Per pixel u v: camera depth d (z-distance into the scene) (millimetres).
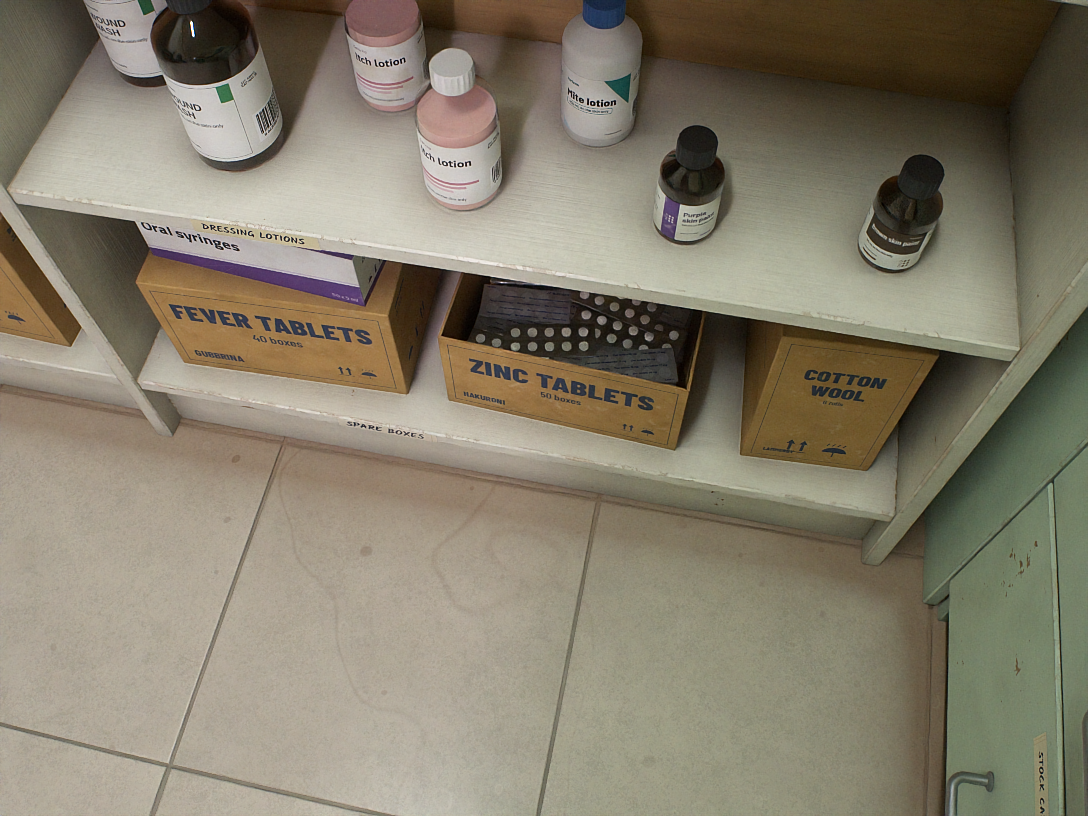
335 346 1071
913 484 1019
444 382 1148
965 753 935
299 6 972
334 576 1182
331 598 1169
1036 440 903
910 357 889
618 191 857
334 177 867
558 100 911
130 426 1282
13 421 1287
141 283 1024
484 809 1053
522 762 1077
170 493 1235
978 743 908
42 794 1060
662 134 889
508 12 930
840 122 896
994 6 820
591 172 868
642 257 822
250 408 1221
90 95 921
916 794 1056
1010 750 835
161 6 860
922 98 911
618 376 1000
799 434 1040
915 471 1019
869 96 912
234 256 995
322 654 1136
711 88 917
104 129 899
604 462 1097
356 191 859
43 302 1104
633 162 873
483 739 1089
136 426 1282
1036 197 797
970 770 915
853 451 1055
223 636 1147
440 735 1091
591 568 1185
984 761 886
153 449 1266
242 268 1011
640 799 1057
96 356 1169
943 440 942
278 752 1083
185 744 1087
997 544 952
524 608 1162
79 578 1181
